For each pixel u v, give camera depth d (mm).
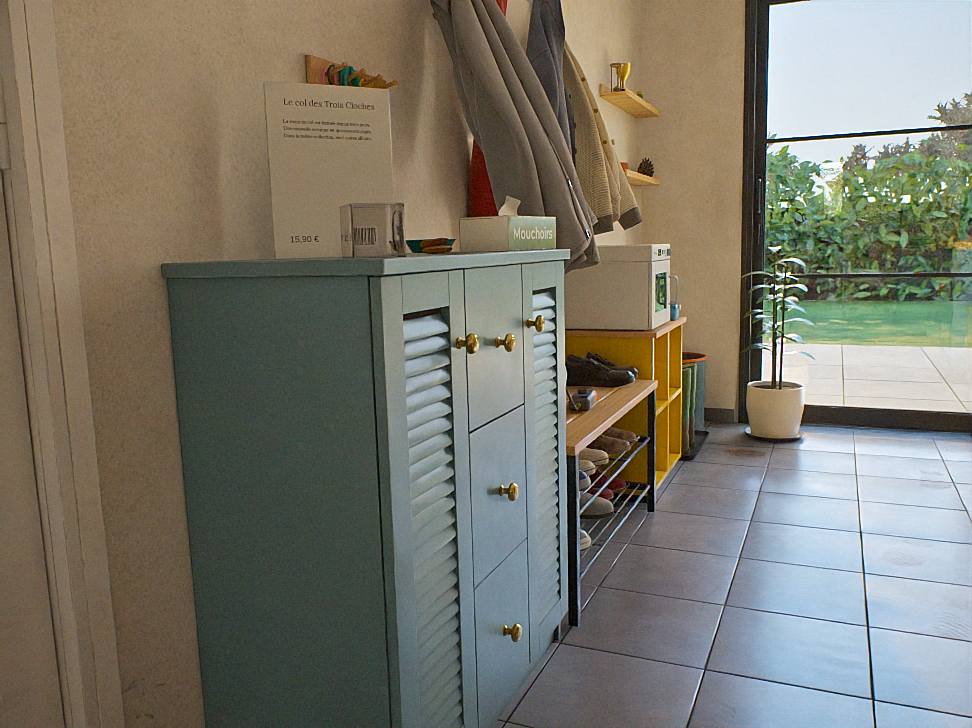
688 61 3905
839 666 1734
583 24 3095
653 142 4029
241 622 1246
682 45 3906
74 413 1057
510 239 1561
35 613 1060
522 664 1603
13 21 960
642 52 3987
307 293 1105
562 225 1800
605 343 2814
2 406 1008
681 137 3971
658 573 2248
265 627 1227
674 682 1691
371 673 1157
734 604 2044
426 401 1193
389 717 1156
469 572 1350
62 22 1034
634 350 2776
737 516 2690
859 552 2354
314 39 1529
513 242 1573
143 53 1156
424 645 1226
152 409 1195
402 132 1847
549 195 1802
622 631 1919
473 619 1371
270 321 1138
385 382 1077
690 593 2115
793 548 2400
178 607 1255
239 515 1215
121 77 1123
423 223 1956
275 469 1173
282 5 1439
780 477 3113
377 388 1083
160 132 1191
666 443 3061
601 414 2202
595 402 2369
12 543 1027
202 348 1196
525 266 1544
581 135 2530
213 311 1177
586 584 2191
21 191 990
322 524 1153
